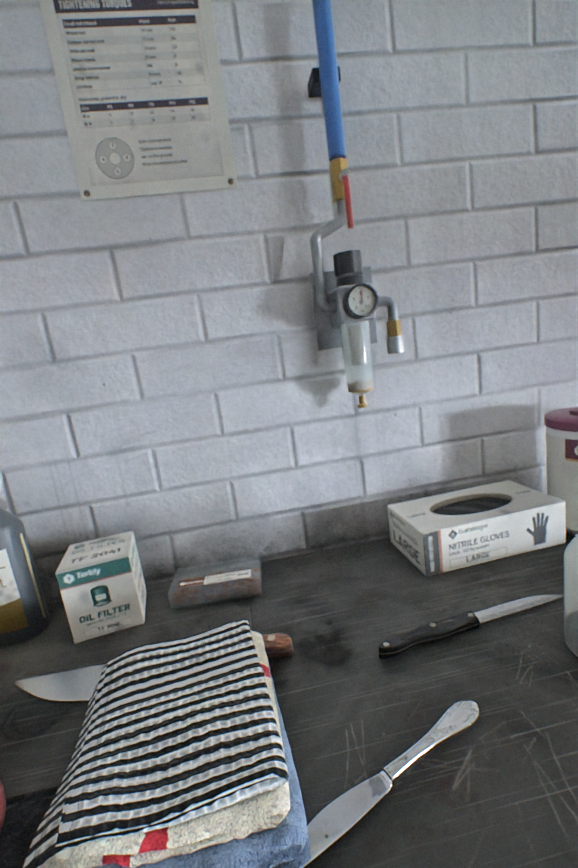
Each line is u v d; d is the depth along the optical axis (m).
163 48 0.563
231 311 0.639
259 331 0.650
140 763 0.321
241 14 0.570
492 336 0.708
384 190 0.640
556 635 0.456
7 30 0.536
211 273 0.625
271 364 0.662
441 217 0.660
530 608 0.504
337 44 0.594
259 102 0.593
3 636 0.565
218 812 0.288
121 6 0.548
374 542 0.722
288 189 0.619
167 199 0.598
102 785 0.299
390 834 0.294
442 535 0.593
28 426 0.626
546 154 0.666
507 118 0.647
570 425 0.620
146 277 0.613
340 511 0.726
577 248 0.702
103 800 0.287
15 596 0.560
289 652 0.475
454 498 0.698
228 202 0.611
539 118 0.654
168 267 0.615
